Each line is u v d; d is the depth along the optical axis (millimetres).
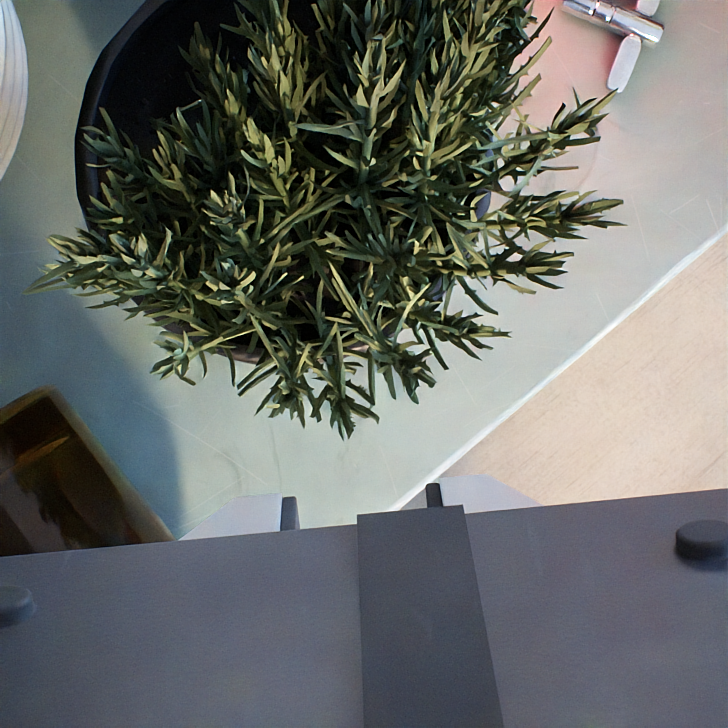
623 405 1532
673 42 717
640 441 1532
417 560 169
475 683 144
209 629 160
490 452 1522
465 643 151
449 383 706
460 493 226
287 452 700
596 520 176
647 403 1534
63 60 698
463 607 158
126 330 696
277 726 142
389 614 158
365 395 503
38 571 177
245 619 162
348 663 151
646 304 1537
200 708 146
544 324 709
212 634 159
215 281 439
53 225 696
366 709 142
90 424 694
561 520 176
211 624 161
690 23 718
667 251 714
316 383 702
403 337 705
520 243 710
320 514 700
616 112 715
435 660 149
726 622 152
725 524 167
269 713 144
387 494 702
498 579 165
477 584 163
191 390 698
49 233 695
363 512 701
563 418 1528
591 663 147
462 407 706
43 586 173
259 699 147
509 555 170
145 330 697
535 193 711
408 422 704
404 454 703
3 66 568
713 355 1540
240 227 447
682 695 141
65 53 698
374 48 414
